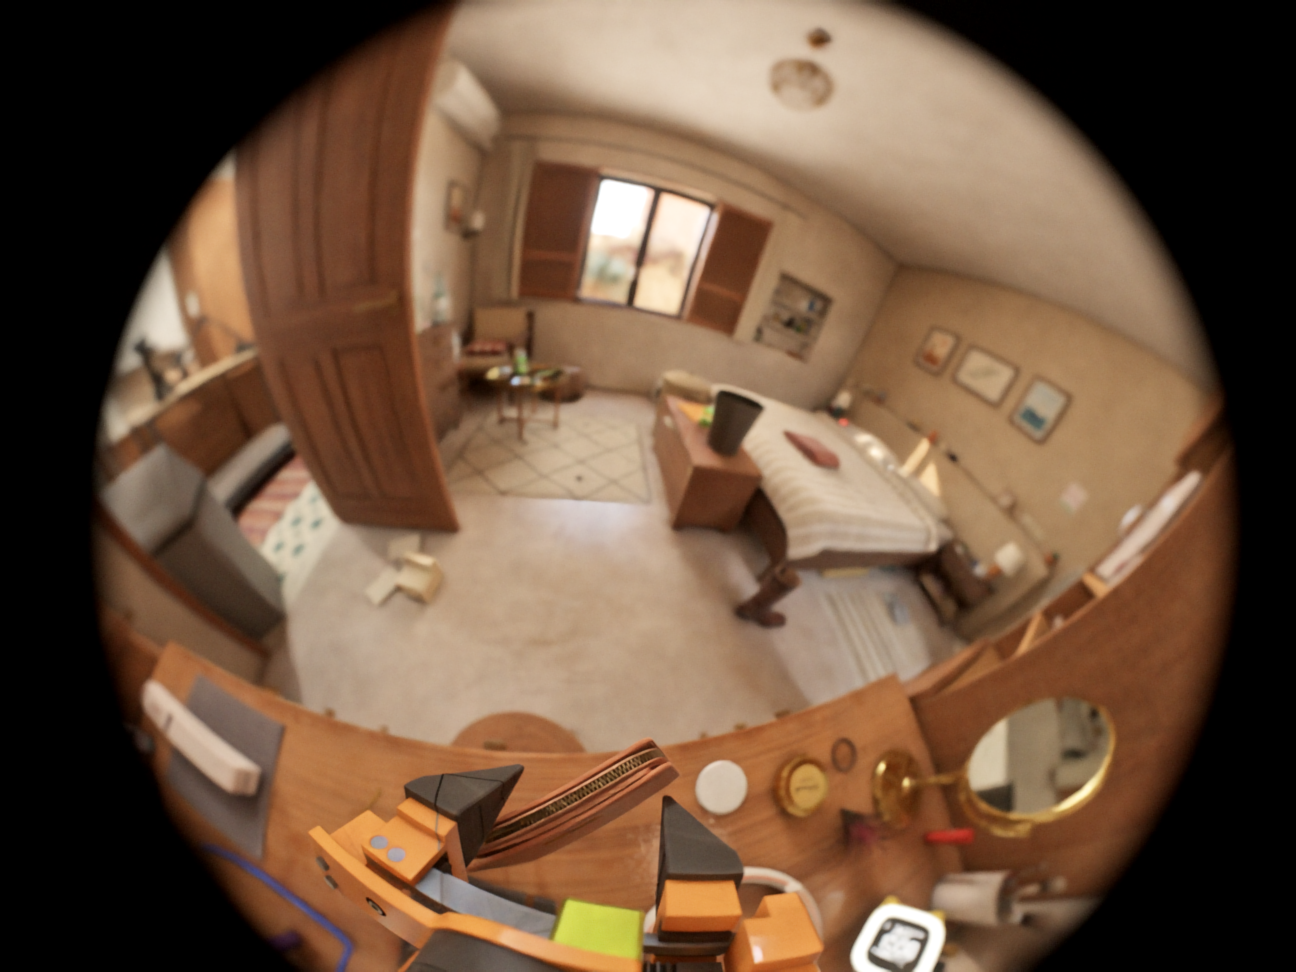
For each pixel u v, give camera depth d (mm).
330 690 509
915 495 1806
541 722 446
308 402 521
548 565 1213
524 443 1811
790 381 3115
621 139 1036
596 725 810
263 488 799
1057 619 237
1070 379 649
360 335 473
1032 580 1041
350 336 458
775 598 1100
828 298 2403
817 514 1126
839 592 1568
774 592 1082
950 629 1590
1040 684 139
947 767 220
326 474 752
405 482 913
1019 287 766
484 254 1591
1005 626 1246
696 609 1255
